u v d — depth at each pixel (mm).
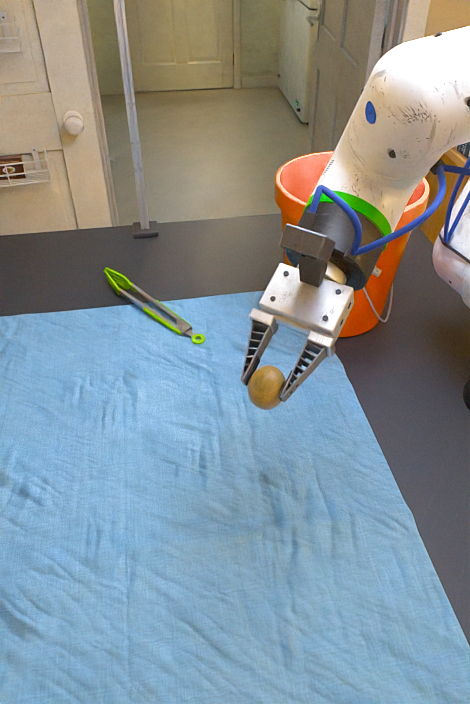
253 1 4810
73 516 809
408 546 773
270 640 681
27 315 1161
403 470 870
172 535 782
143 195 1356
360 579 738
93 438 917
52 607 711
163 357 1066
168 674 652
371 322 1103
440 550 770
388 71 520
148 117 4653
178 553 761
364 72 2029
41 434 924
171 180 3746
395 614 704
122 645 676
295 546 772
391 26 1850
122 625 694
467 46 522
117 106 4859
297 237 551
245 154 4073
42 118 1646
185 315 1163
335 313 613
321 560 758
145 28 4825
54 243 1383
